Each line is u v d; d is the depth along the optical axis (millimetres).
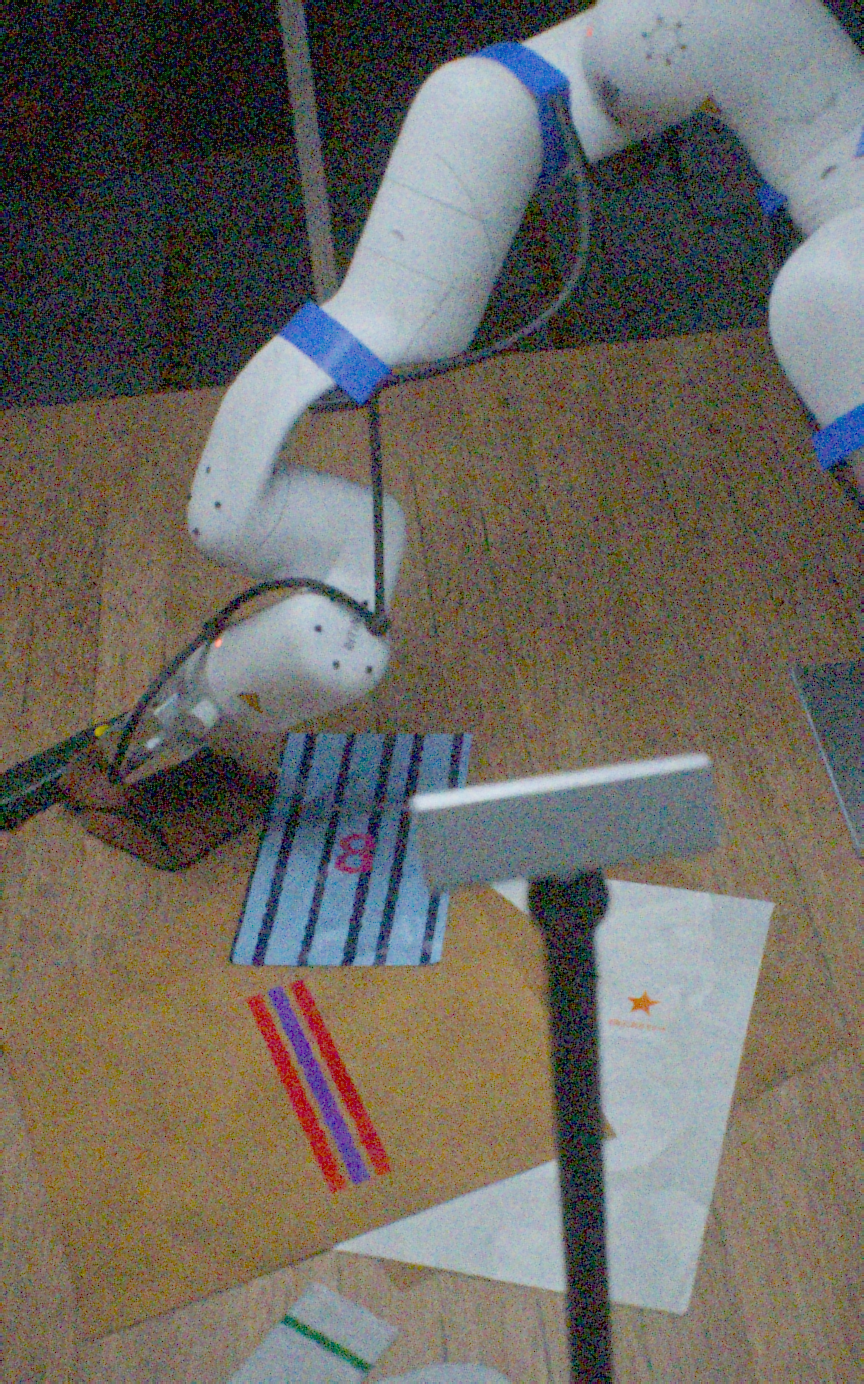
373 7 5031
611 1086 1143
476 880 565
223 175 4281
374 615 1161
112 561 1595
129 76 4758
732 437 1688
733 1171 1094
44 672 1485
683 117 1116
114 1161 1120
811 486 1622
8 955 1256
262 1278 1057
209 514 1143
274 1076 1161
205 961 1240
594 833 568
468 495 1641
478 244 1121
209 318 3772
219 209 4149
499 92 1093
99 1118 1145
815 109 1089
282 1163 1112
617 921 1245
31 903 1292
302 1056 1172
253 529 1135
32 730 1432
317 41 4853
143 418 1769
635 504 1616
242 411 1130
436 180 1104
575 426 1716
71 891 1298
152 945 1253
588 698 1424
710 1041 1165
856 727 1366
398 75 4668
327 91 4601
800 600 1502
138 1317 1041
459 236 1114
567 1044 633
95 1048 1188
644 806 569
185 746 1240
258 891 1284
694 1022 1177
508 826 565
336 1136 1123
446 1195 1087
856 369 1079
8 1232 1090
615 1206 1079
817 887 1262
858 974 1202
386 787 1359
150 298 3851
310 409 1753
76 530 1633
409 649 1481
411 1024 1185
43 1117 1148
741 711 1403
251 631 1179
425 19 4944
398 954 1229
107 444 1737
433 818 563
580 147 1126
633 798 568
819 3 1087
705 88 1077
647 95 1082
